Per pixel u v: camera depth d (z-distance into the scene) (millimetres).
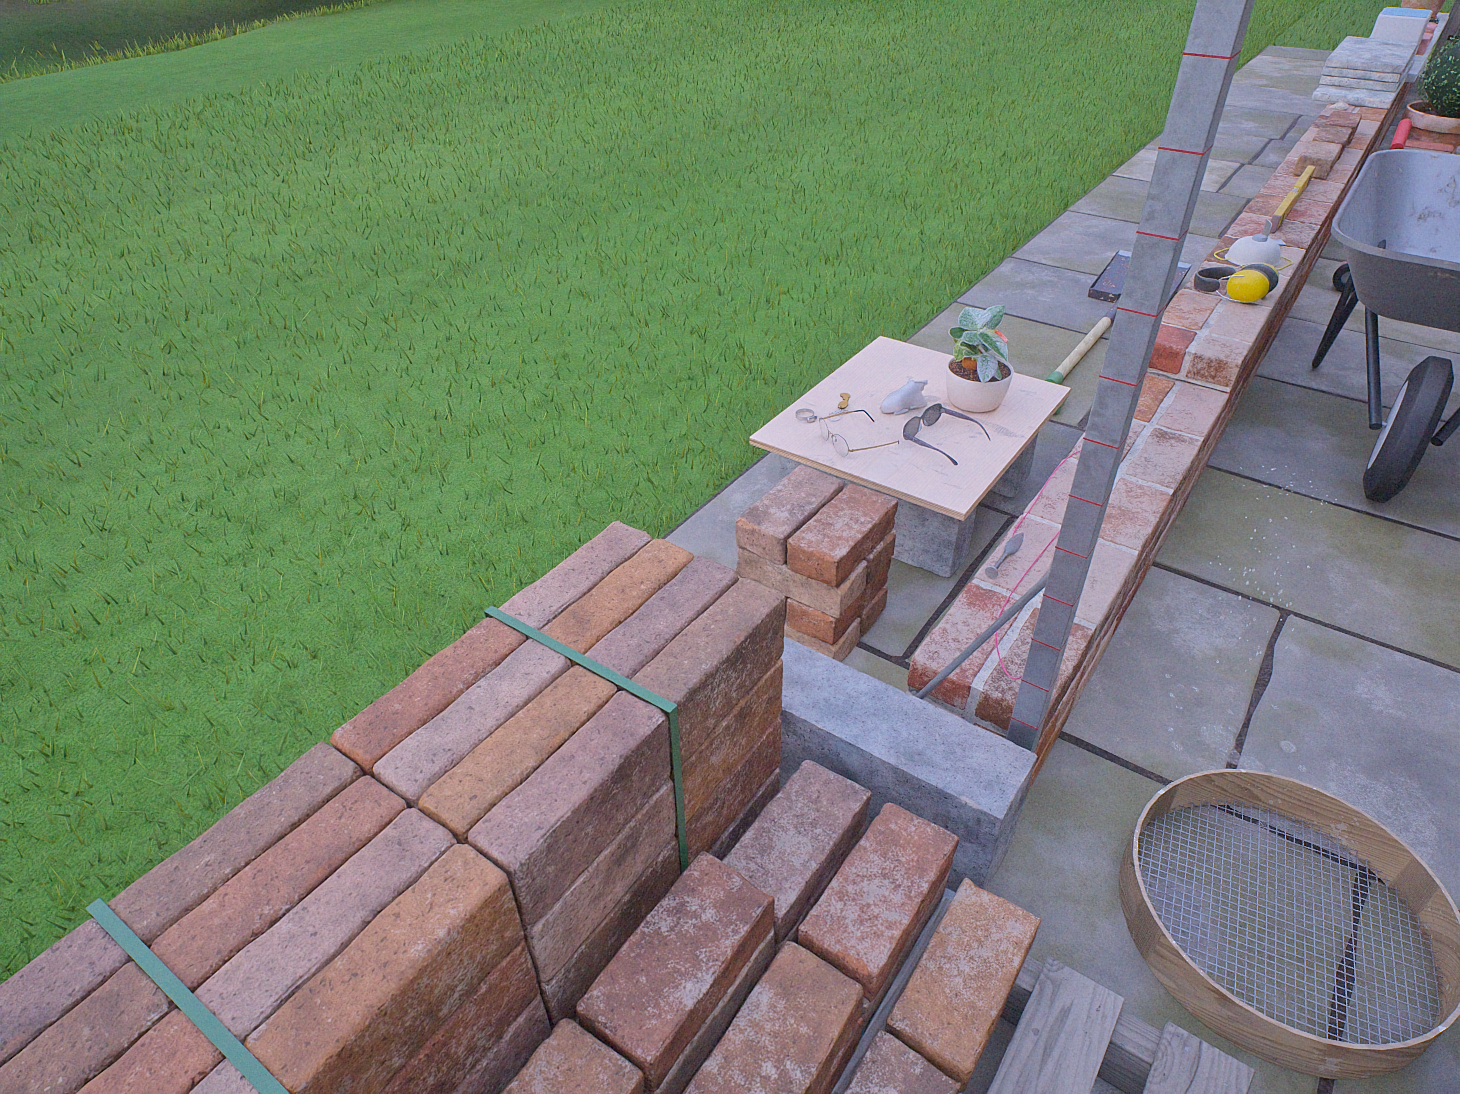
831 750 1402
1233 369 2130
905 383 2194
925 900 1142
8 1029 723
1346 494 2222
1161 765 1596
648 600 1114
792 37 6846
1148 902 1304
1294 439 2418
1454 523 2127
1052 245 3520
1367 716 1678
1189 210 903
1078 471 1101
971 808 1284
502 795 898
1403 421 1995
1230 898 1400
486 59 6343
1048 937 1355
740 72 5998
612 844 977
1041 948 1342
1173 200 894
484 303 3164
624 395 2661
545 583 1138
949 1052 1052
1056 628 1239
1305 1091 1188
